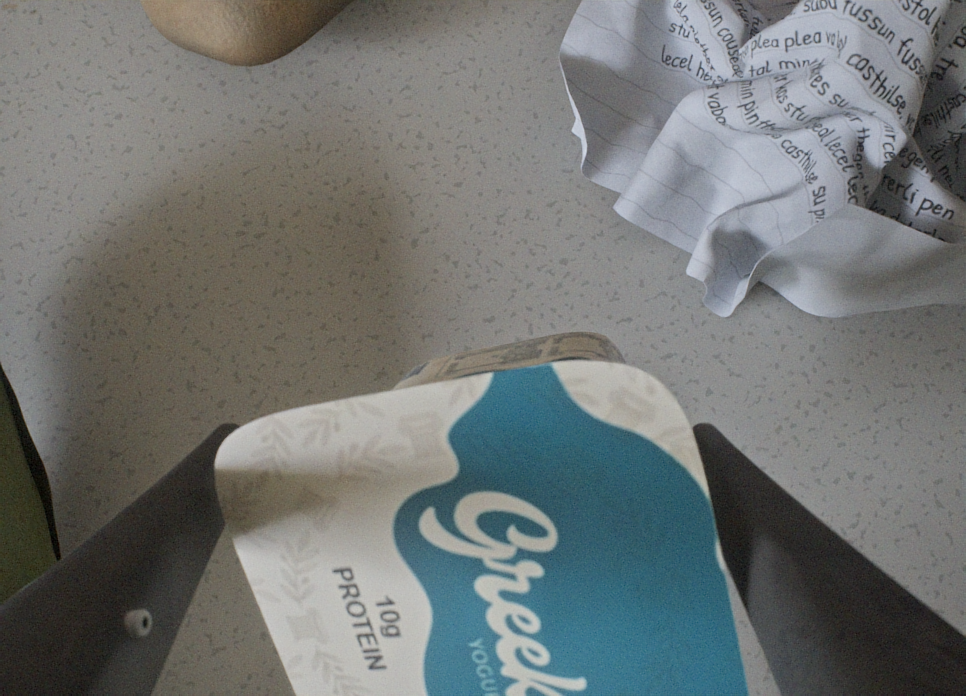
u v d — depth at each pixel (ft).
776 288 0.617
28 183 0.621
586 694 0.323
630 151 0.635
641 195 0.597
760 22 0.607
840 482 0.605
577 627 0.312
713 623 0.298
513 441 0.288
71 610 0.239
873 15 0.474
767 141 0.575
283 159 0.632
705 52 0.593
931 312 0.631
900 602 0.250
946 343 0.627
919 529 0.602
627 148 0.635
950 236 0.552
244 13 0.550
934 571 0.597
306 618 0.340
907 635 0.235
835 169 0.531
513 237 0.628
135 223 0.618
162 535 0.282
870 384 0.619
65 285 0.608
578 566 0.302
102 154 0.627
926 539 0.601
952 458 0.612
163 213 0.621
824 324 0.626
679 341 0.619
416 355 0.609
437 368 0.417
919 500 0.605
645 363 0.615
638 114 0.638
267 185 0.628
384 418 0.296
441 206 0.630
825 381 0.618
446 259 0.623
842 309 0.579
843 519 0.601
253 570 0.336
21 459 0.520
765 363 0.619
